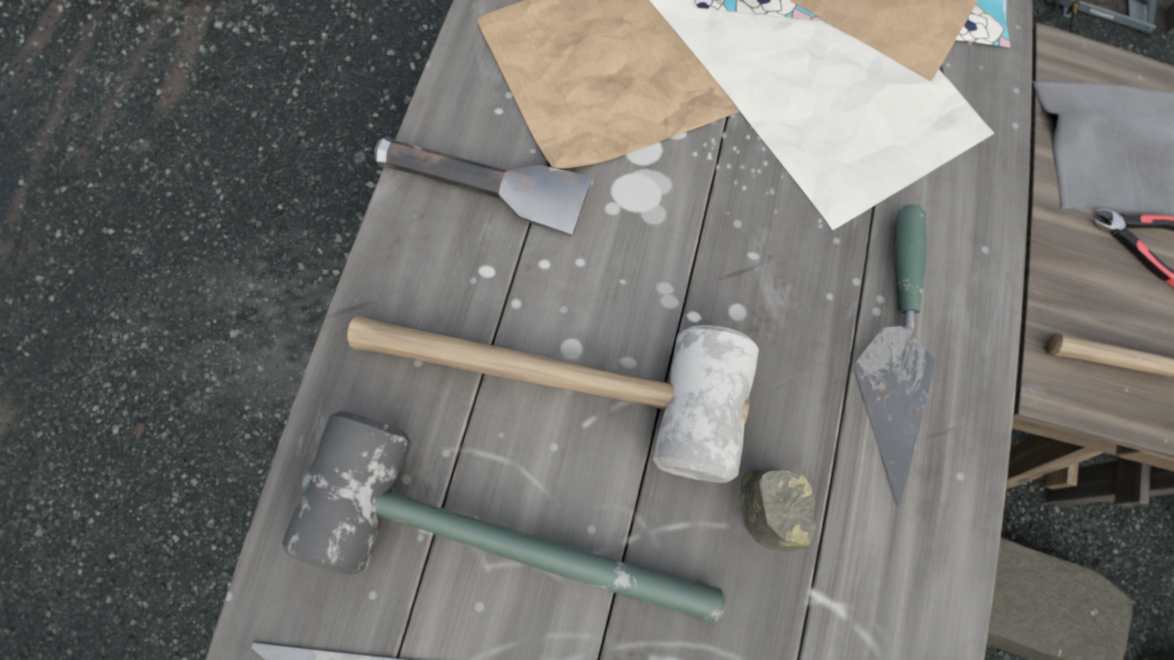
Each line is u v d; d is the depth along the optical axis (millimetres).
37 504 1416
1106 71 876
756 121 658
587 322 605
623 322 605
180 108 1686
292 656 527
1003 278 617
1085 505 1419
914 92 668
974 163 650
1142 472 1171
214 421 1468
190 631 1350
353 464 506
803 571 548
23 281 1559
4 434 1458
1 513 1410
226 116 1679
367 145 1652
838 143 653
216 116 1679
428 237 627
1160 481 1151
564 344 599
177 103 1692
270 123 1672
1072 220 813
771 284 615
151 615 1357
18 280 1560
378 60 1721
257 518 559
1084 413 747
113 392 1485
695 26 687
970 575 546
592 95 665
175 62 1724
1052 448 1168
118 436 1458
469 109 664
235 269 1565
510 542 516
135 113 1685
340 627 536
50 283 1558
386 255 622
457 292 613
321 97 1691
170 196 1618
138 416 1471
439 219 632
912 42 683
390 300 611
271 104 1681
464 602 542
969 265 620
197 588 1373
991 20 694
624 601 542
